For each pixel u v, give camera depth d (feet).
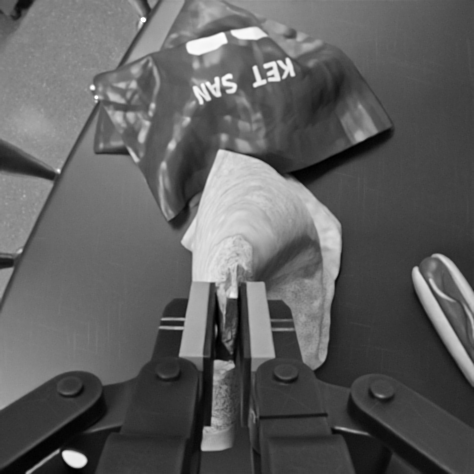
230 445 0.455
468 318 1.152
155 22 1.334
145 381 0.258
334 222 1.241
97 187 1.325
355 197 1.281
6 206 4.865
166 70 1.135
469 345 1.152
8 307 1.329
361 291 1.271
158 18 1.334
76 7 4.910
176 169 1.213
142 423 0.225
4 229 4.857
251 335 0.315
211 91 1.099
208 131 1.190
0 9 4.462
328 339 1.248
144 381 0.258
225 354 0.381
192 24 1.290
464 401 1.241
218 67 1.079
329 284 1.232
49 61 4.901
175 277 1.302
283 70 1.086
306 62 1.139
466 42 1.277
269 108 1.118
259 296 0.369
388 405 0.242
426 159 1.273
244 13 1.289
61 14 4.918
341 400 0.269
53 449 0.216
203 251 0.725
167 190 1.224
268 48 1.076
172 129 1.165
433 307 1.166
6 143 1.270
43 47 4.914
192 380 0.261
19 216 4.851
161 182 1.218
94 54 4.870
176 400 0.244
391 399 0.246
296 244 0.810
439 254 1.196
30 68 4.913
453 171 1.267
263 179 0.834
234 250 0.453
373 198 1.278
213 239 0.604
